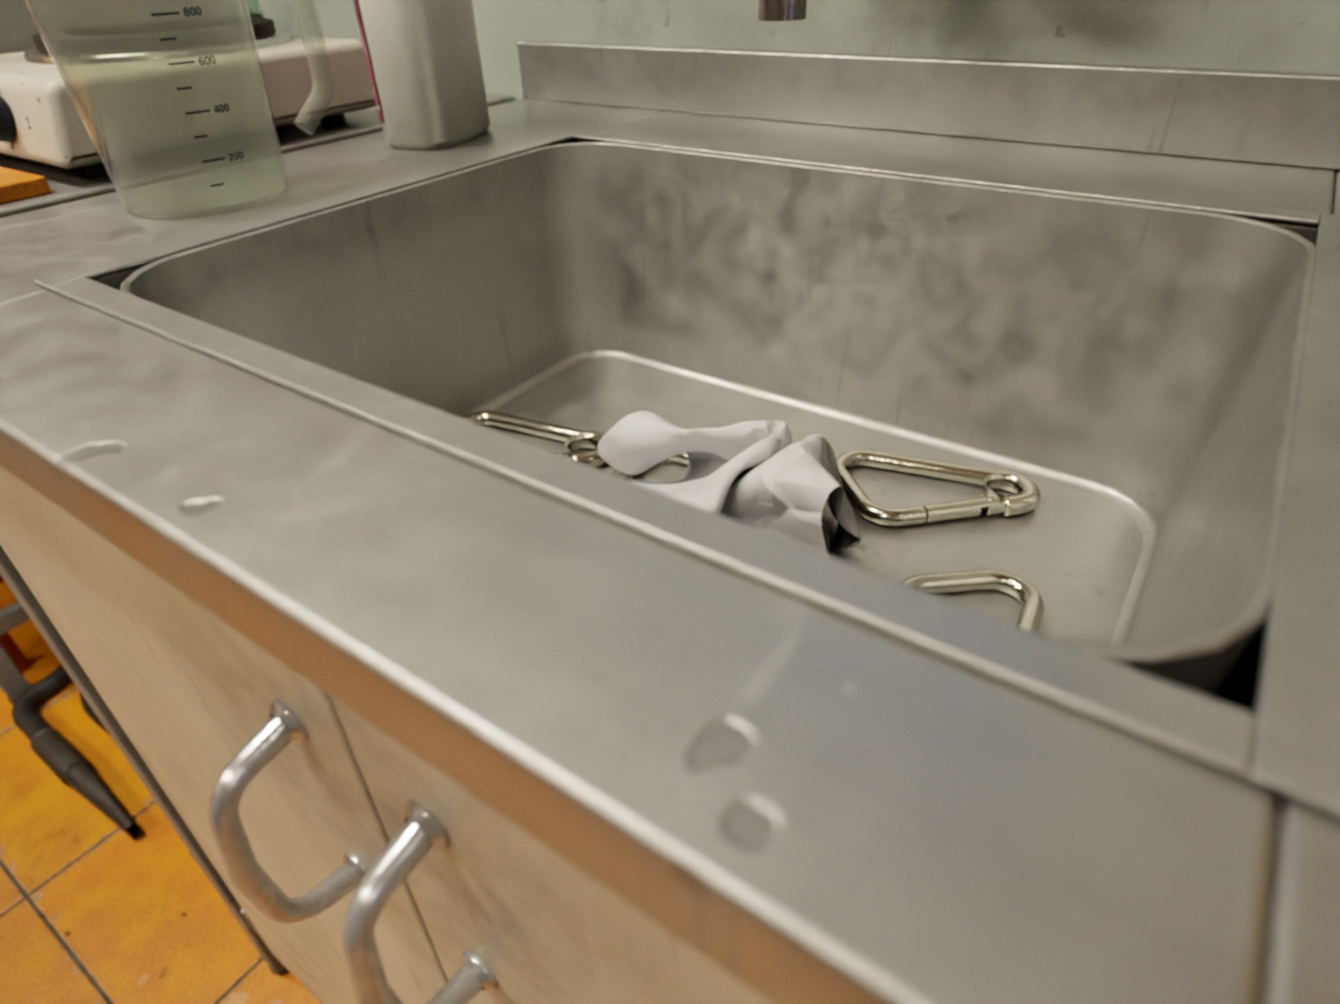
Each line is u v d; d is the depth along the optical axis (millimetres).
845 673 169
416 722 177
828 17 615
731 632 180
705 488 432
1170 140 519
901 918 127
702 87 688
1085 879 131
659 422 480
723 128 647
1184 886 129
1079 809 141
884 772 149
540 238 628
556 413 617
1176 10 497
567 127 673
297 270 474
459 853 280
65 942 1006
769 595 190
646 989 238
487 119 660
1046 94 546
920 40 587
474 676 172
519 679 171
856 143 585
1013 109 562
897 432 574
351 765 305
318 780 348
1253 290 408
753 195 562
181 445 257
